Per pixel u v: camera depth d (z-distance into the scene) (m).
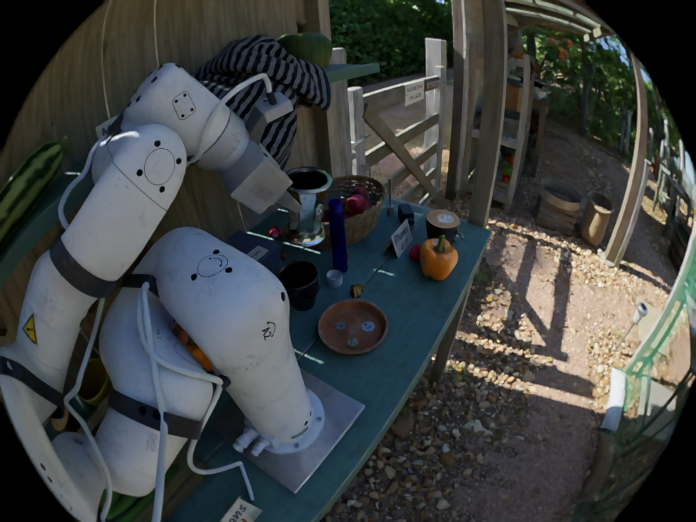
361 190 0.858
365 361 0.561
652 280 1.710
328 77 0.560
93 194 0.180
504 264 1.967
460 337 1.585
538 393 1.288
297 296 0.603
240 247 0.693
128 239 0.214
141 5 0.308
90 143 0.410
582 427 1.089
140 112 0.231
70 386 0.491
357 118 1.182
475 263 0.730
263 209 0.381
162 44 0.431
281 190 0.374
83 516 0.111
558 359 1.404
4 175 0.211
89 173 0.283
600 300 1.653
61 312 0.199
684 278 0.711
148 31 0.380
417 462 1.142
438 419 1.291
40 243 0.374
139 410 0.214
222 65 0.440
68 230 0.176
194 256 0.273
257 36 0.471
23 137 0.231
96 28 0.244
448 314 0.626
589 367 1.328
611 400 1.086
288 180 0.369
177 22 0.423
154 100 0.228
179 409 0.235
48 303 0.186
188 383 0.243
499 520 0.870
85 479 0.168
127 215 0.206
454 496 1.009
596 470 0.831
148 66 0.437
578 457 0.978
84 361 0.243
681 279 0.735
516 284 1.820
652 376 1.136
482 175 0.748
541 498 0.889
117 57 0.358
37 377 0.158
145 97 0.223
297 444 0.438
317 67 0.550
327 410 0.484
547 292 1.756
